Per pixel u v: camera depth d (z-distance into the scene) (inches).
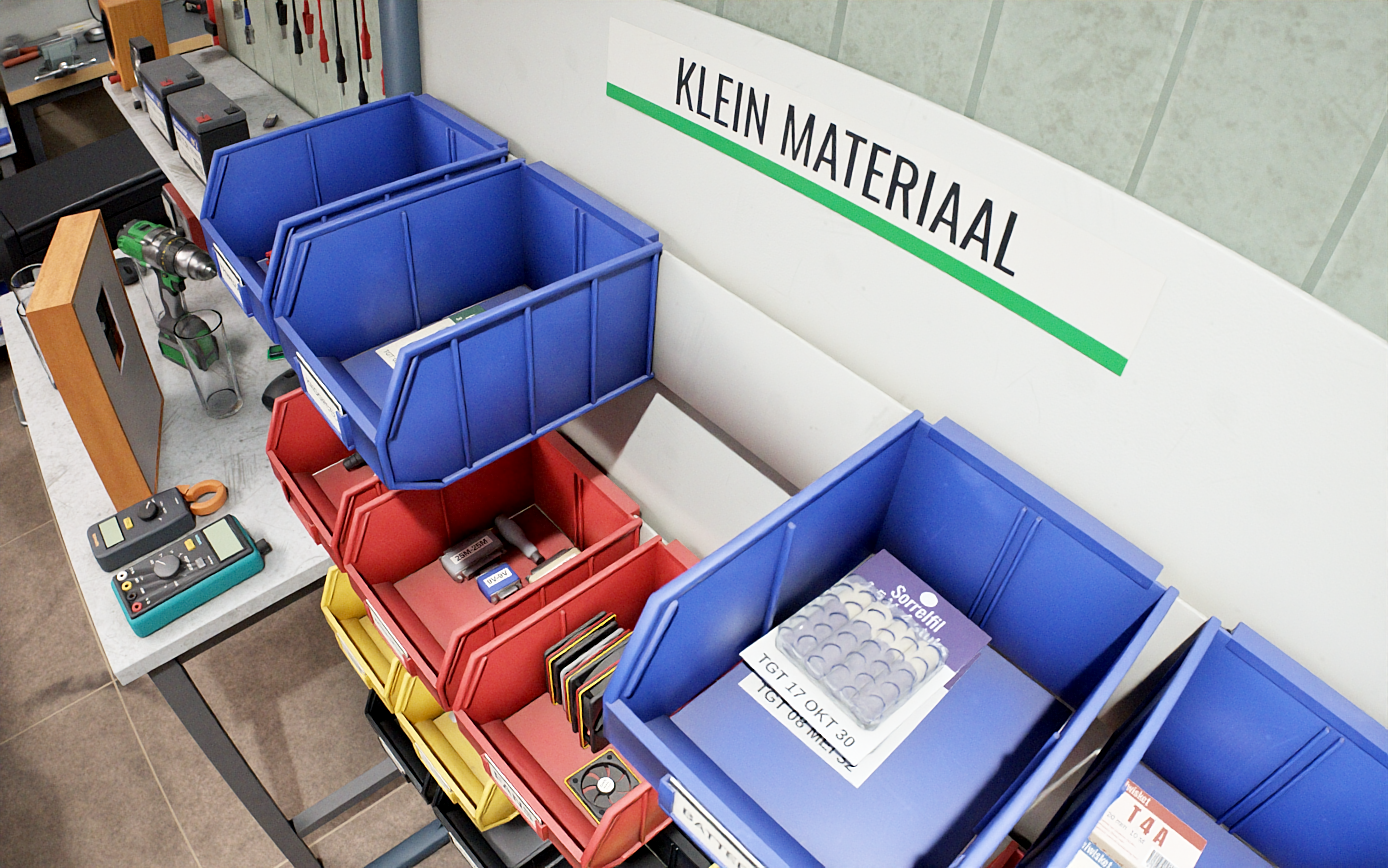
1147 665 14.35
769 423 19.55
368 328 21.60
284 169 23.67
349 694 66.50
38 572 69.68
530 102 22.14
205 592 35.32
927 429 15.82
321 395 18.27
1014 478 14.89
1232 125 13.28
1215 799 13.98
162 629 34.36
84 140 102.67
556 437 28.11
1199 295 11.67
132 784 56.92
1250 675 12.52
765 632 16.00
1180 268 11.73
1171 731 14.23
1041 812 18.97
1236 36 12.52
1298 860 12.93
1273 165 13.03
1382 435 10.26
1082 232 12.69
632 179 20.39
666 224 20.18
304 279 19.37
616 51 18.78
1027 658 16.31
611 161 20.68
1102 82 14.77
